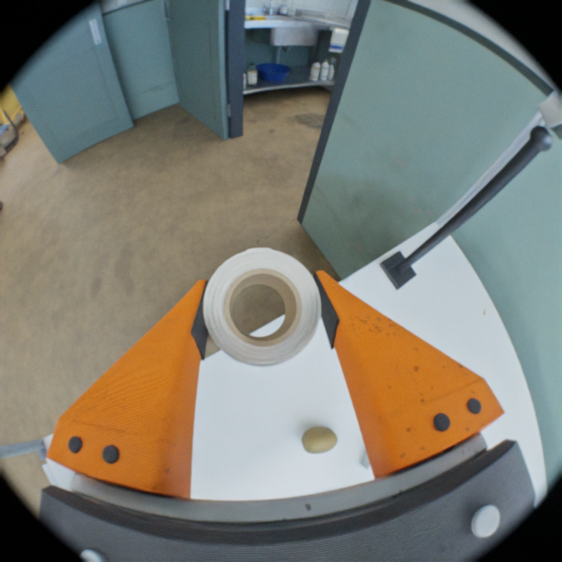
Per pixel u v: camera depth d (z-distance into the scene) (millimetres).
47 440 219
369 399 50
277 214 1329
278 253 90
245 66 1723
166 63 1293
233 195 1349
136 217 1233
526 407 329
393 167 596
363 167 701
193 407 59
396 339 61
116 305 1039
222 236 1241
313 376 333
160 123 1601
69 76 772
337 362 344
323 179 928
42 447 203
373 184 706
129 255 1144
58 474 197
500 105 232
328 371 338
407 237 690
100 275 1082
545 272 300
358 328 67
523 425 311
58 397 800
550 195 230
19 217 1139
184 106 1645
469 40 182
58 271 1049
